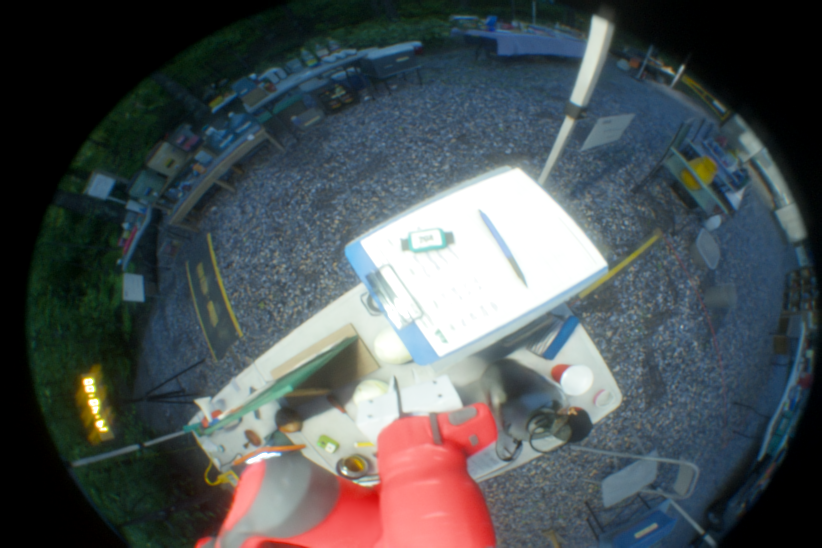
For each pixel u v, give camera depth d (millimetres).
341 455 628
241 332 1580
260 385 683
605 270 273
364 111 1513
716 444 794
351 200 1463
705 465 788
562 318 494
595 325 1191
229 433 721
